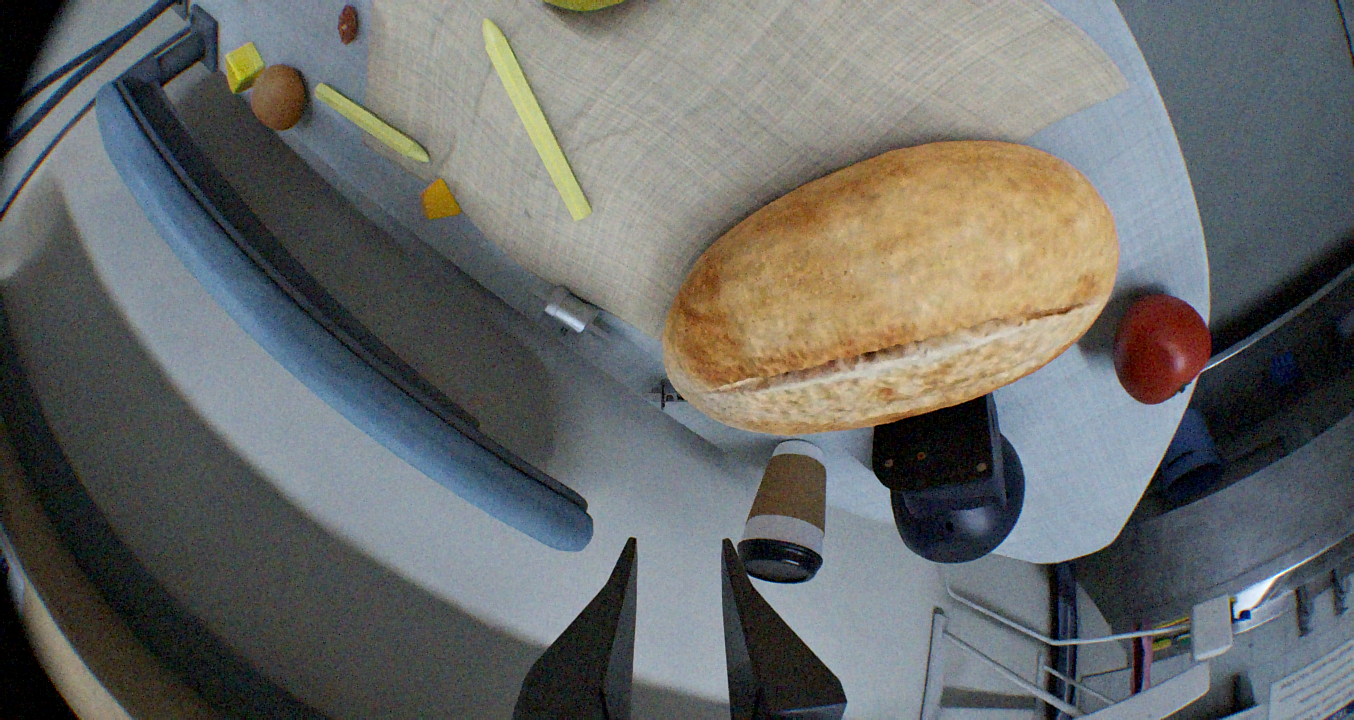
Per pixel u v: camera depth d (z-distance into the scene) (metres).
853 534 0.559
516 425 0.355
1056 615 1.012
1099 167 0.151
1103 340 0.216
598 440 0.398
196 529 0.153
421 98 0.213
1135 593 0.760
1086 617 1.203
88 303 0.103
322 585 0.209
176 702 0.066
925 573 0.631
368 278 0.311
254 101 0.174
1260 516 0.517
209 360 0.197
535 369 0.386
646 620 0.352
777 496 0.332
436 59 0.192
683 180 0.224
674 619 0.368
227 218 0.180
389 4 0.164
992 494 0.207
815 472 0.349
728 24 0.160
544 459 0.359
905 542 0.279
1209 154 0.621
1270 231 0.617
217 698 0.104
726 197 0.225
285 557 0.198
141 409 0.140
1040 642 0.869
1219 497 0.664
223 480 0.182
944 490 0.209
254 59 0.183
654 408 0.450
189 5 0.128
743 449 0.407
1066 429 0.280
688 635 0.368
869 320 0.152
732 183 0.219
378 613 0.227
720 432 0.395
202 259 0.152
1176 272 0.165
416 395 0.233
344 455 0.256
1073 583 1.061
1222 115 0.530
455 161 0.245
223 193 0.179
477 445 0.246
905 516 0.269
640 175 0.228
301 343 0.190
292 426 0.234
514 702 0.256
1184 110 0.592
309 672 0.173
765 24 0.157
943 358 0.159
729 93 0.184
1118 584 0.829
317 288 0.220
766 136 0.196
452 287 0.361
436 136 0.233
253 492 0.197
